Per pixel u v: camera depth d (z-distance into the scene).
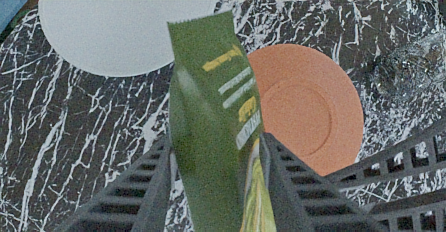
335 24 0.413
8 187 0.347
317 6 0.411
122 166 0.368
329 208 0.100
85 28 0.283
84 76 0.369
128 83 0.375
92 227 0.088
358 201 0.401
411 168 0.129
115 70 0.280
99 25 0.286
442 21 0.440
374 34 0.420
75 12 0.282
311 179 0.119
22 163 0.352
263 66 0.329
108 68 0.280
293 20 0.406
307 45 0.406
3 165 0.348
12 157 0.351
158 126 0.376
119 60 0.283
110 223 0.088
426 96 0.425
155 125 0.376
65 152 0.360
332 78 0.336
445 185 0.421
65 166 0.359
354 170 0.144
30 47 0.362
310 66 0.333
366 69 0.414
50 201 0.354
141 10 0.294
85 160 0.363
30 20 0.364
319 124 0.325
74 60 0.276
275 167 0.129
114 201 0.098
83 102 0.367
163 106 0.379
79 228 0.087
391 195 0.407
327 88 0.330
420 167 0.126
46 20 0.275
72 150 0.362
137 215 0.091
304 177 0.119
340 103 0.332
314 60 0.338
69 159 0.361
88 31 0.283
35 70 0.361
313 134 0.323
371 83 0.414
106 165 0.366
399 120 0.416
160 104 0.378
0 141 0.350
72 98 0.366
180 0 0.295
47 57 0.364
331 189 0.108
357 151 0.341
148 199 0.100
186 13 0.294
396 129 0.414
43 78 0.362
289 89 0.323
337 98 0.332
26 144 0.354
